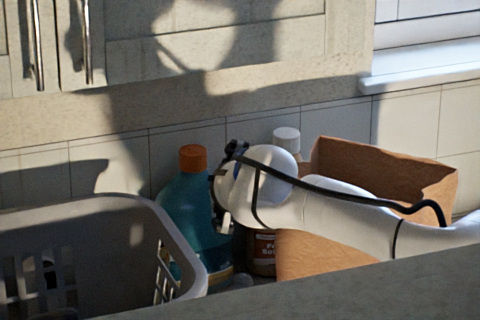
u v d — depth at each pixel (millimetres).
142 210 2233
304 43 2086
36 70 1901
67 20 1930
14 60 1928
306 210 1573
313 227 1575
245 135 2491
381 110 2575
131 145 2415
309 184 1566
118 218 2258
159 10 1983
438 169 2183
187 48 2018
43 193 2394
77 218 2244
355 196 1520
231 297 511
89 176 2412
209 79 2422
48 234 2232
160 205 2380
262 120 2490
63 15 1925
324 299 506
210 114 2454
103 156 2405
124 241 2266
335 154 2275
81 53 1960
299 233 2182
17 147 2345
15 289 2460
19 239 2215
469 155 2698
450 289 513
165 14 1989
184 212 2372
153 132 2420
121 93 2371
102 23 1951
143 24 1984
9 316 2403
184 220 2379
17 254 2221
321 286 519
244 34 2042
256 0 2033
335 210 1547
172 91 2405
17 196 2379
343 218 1538
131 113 2395
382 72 2557
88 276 2282
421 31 2676
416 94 2588
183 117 2436
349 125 2564
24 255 2435
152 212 2209
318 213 1561
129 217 2252
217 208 1925
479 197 2755
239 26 2033
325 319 494
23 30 1913
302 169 2199
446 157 2680
